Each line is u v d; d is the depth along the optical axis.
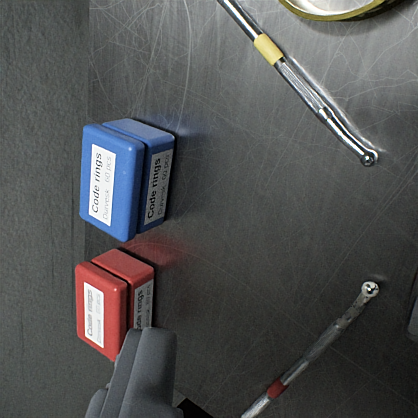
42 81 0.315
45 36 0.304
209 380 0.315
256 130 0.236
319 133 0.215
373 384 0.234
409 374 0.220
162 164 0.270
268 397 0.274
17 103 0.306
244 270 0.268
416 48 0.180
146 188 0.268
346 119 0.205
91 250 0.363
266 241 0.252
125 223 0.266
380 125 0.197
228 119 0.246
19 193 0.333
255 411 0.284
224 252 0.274
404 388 0.223
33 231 0.357
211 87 0.247
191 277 0.298
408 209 0.199
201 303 0.299
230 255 0.271
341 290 0.231
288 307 0.255
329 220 0.224
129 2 0.267
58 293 0.405
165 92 0.269
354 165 0.209
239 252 0.266
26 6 0.286
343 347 0.239
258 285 0.264
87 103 0.317
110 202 0.267
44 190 0.351
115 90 0.295
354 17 0.186
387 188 0.202
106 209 0.272
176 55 0.256
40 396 0.437
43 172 0.344
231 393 0.304
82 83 0.342
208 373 0.313
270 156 0.235
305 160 0.224
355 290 0.226
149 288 0.317
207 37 0.240
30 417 0.437
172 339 0.098
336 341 0.241
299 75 0.209
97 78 0.303
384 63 0.189
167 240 0.303
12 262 0.352
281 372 0.271
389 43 0.186
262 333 0.272
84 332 0.328
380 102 0.194
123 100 0.293
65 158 0.355
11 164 0.319
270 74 0.223
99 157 0.262
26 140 0.322
